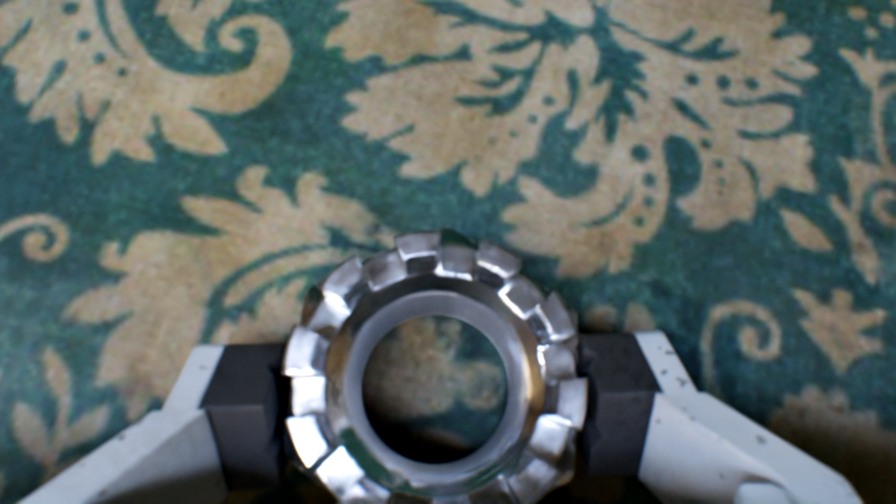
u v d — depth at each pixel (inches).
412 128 5.33
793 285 5.05
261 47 5.50
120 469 3.09
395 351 4.85
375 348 4.85
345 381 3.95
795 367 4.88
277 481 3.85
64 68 5.40
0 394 4.70
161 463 3.29
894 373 4.89
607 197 5.21
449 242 4.13
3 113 5.28
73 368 4.76
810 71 5.55
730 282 5.05
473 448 4.67
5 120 5.27
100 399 4.71
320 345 3.69
